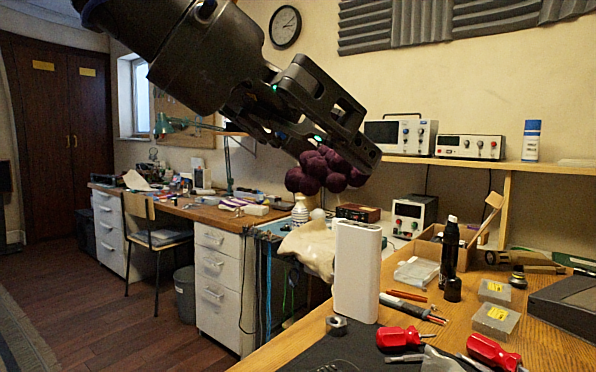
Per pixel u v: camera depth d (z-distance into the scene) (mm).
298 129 218
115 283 2508
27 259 2935
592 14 1196
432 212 1448
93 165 3718
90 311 2099
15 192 3345
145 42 188
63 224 3525
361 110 200
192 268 2171
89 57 3571
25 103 3178
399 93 1638
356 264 492
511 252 689
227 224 1608
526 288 614
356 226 492
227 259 1640
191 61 187
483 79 1396
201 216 1744
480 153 1206
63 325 1946
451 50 1467
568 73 1224
